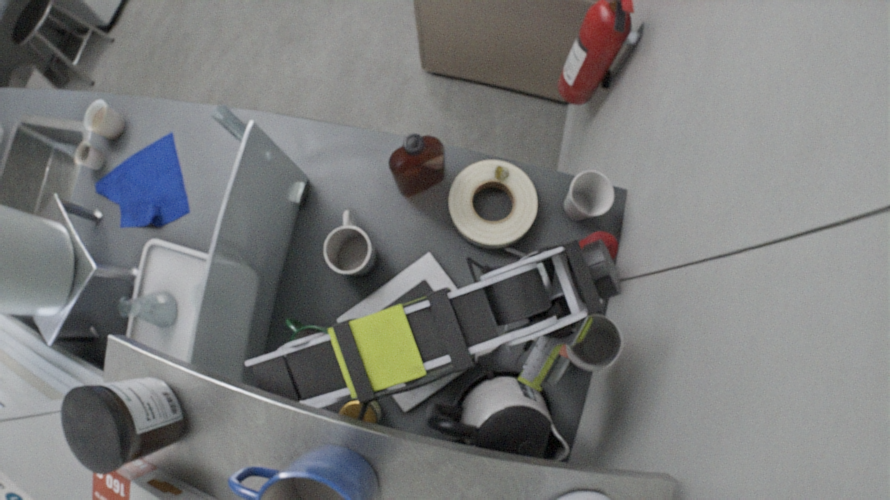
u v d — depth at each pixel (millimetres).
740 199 475
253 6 1996
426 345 451
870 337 228
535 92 1856
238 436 394
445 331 446
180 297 906
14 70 1569
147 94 1941
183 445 391
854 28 261
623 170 993
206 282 910
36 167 1124
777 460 295
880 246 234
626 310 793
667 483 384
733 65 521
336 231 831
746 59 484
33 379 734
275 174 944
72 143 1171
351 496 301
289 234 927
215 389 400
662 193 736
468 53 1678
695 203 601
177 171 947
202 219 932
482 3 1349
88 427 282
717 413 419
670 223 680
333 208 933
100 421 283
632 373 690
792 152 375
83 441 280
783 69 395
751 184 454
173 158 951
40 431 465
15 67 1725
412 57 1941
